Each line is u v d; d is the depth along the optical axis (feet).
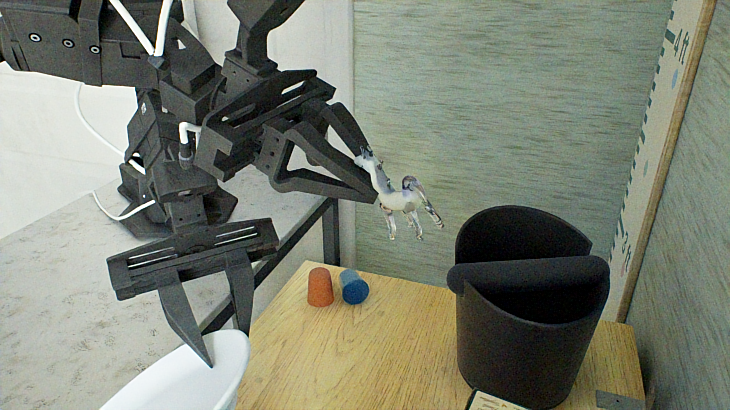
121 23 1.290
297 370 1.906
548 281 1.692
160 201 1.394
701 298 1.561
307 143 1.153
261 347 2.016
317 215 3.417
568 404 1.762
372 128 3.524
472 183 3.447
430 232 3.719
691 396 1.518
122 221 3.073
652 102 2.499
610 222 3.243
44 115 4.605
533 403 1.703
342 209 3.832
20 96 4.606
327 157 1.169
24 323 2.281
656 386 1.661
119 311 2.355
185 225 1.510
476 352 1.715
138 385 1.530
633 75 2.849
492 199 3.447
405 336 2.072
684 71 2.007
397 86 3.336
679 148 2.056
